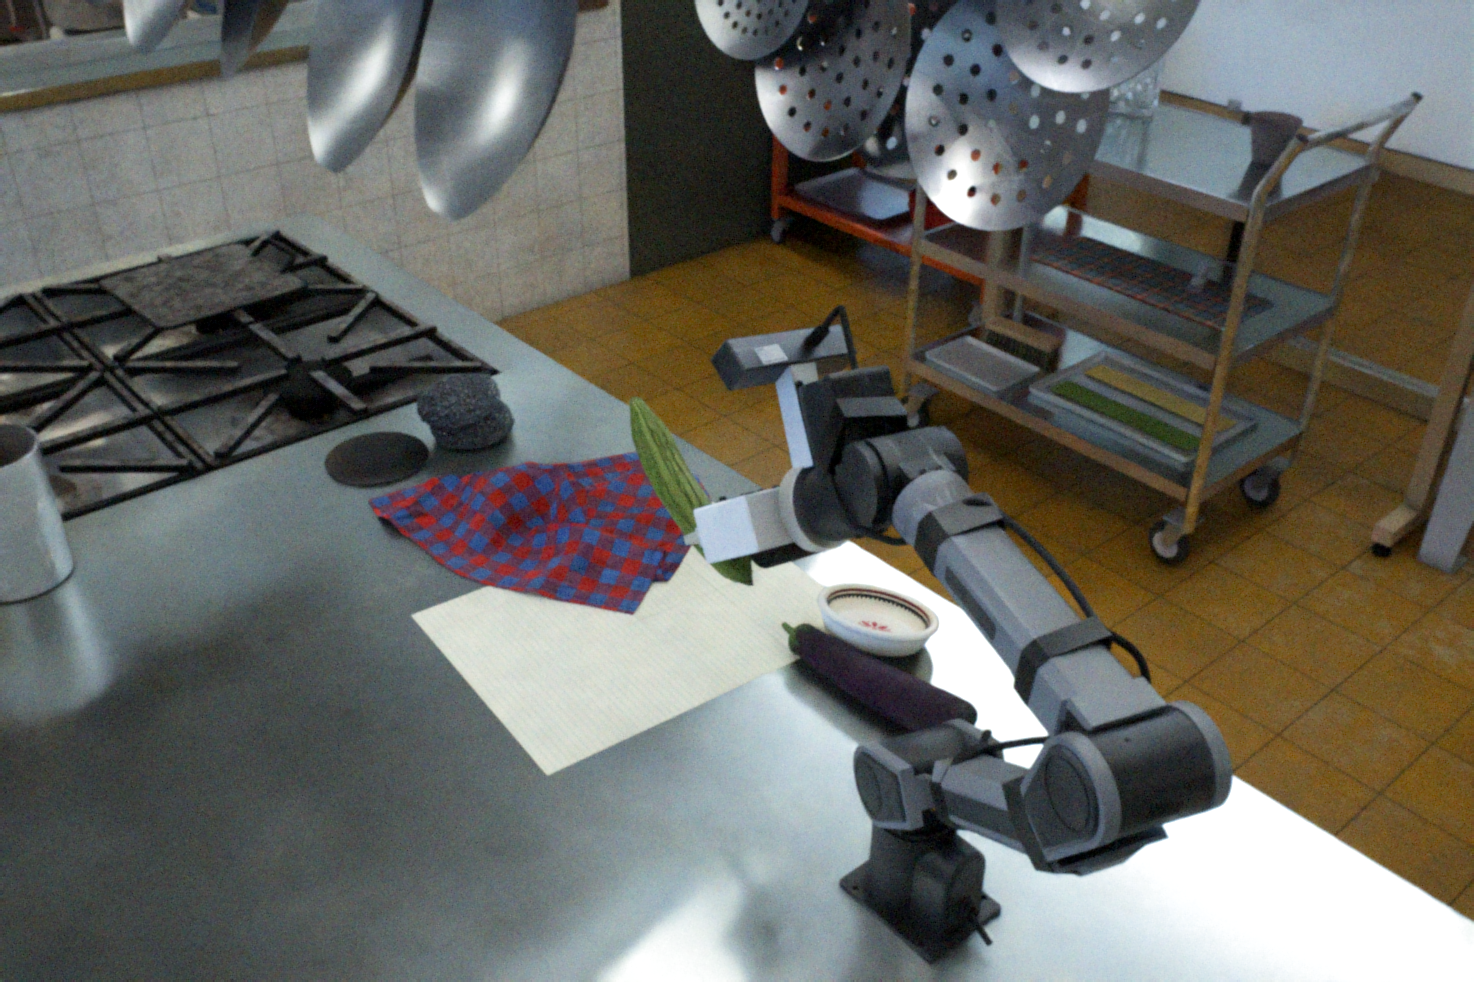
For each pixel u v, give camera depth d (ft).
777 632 4.434
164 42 10.686
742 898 3.500
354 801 3.775
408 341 6.206
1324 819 7.810
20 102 9.741
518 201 12.943
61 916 3.428
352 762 3.905
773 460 11.142
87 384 5.754
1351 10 9.262
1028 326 11.670
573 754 3.941
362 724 4.041
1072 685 2.472
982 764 3.006
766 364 3.309
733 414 11.792
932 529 2.849
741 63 14.056
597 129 13.205
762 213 15.130
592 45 12.779
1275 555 10.062
